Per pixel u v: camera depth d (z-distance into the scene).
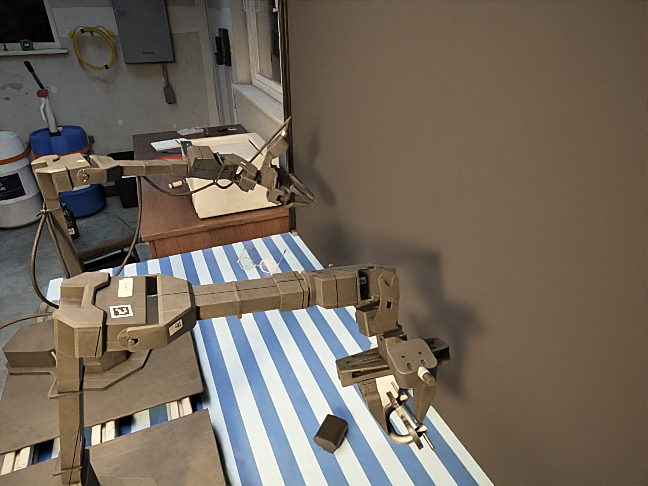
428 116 0.717
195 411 0.891
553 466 0.613
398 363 0.477
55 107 3.357
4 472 0.735
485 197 0.631
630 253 0.450
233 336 1.088
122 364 0.931
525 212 0.568
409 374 0.465
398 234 0.886
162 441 0.779
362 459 0.797
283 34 1.233
